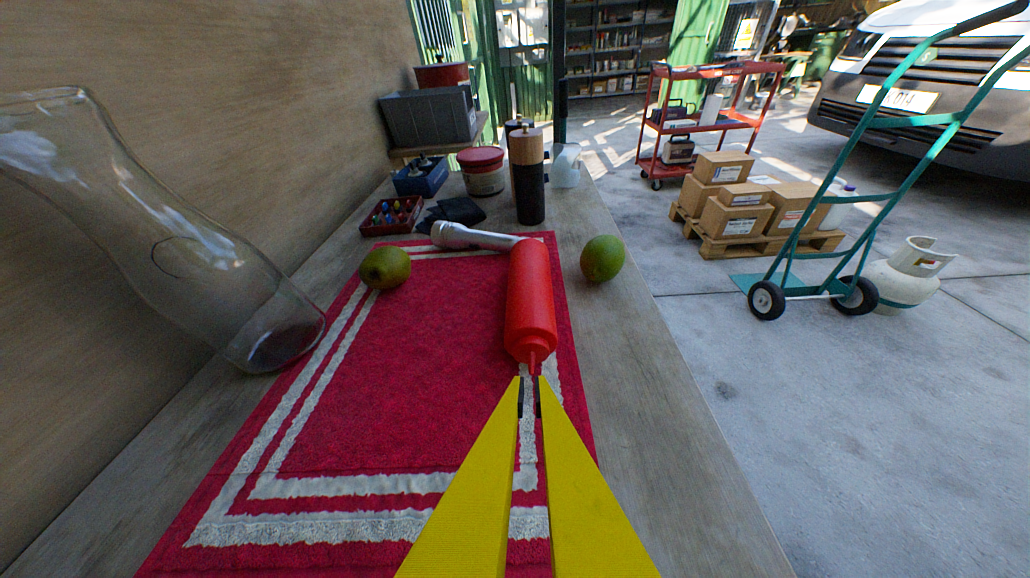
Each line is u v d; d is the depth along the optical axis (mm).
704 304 1535
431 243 501
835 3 5867
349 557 194
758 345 1319
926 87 1950
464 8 2545
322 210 548
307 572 190
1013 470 906
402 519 208
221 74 380
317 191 538
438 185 692
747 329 1391
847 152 1029
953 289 1485
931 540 802
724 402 1134
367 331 353
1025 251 1661
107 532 219
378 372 306
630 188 2722
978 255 1665
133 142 291
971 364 1176
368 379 300
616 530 53
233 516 218
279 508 219
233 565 196
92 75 266
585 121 4931
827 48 5819
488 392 279
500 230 525
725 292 1597
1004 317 1334
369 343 338
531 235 496
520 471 225
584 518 56
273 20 466
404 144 832
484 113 1149
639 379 282
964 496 867
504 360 306
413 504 214
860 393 1121
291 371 315
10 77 224
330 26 605
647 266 1815
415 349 326
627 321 339
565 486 65
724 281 1658
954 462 933
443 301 384
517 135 438
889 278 1309
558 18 1018
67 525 225
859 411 1072
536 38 4311
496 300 378
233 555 200
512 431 91
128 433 275
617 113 5208
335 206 585
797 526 844
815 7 5904
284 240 460
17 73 227
